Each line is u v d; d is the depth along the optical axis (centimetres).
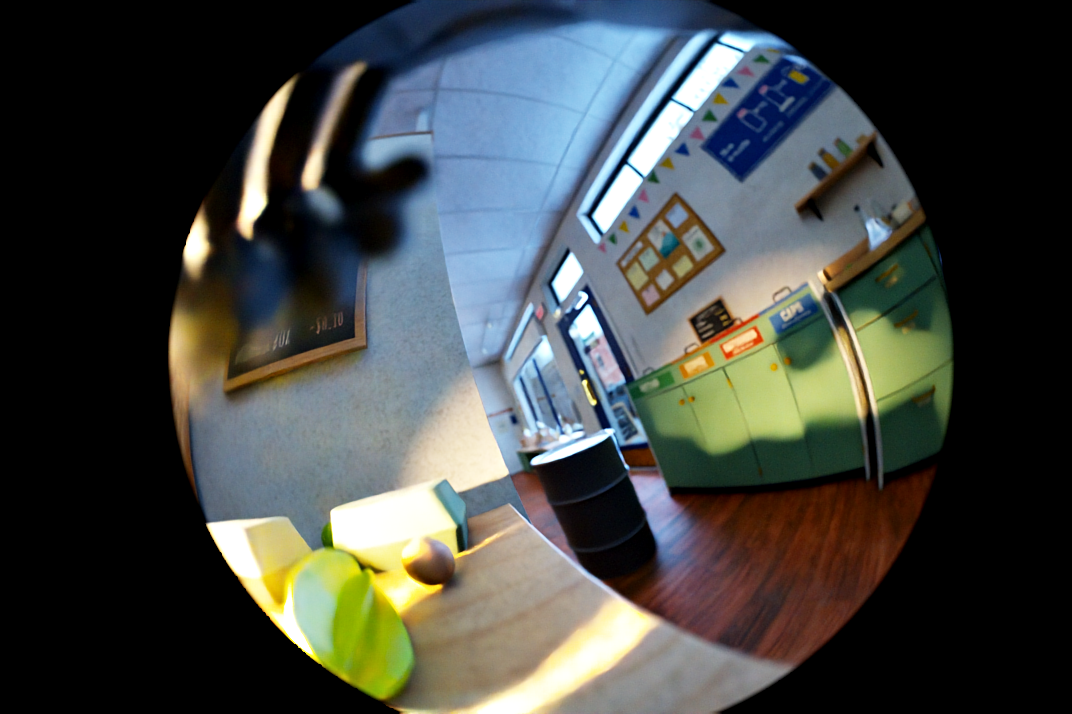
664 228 158.6
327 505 21.8
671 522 116.6
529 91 105.0
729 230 117.3
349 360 32.5
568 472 101.4
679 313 171.0
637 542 92.8
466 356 41.7
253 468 15.7
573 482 100.1
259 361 21.4
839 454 52.5
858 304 38.6
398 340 37.7
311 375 28.2
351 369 32.2
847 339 68.9
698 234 136.9
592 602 7.8
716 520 94.7
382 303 38.7
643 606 58.8
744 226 107.6
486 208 208.5
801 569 32.0
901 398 24.1
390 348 36.6
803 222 74.4
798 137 49.8
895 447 24.0
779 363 78.8
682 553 83.3
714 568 62.0
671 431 144.0
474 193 185.2
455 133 120.3
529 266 332.4
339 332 31.4
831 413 57.6
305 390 26.8
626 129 146.6
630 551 89.9
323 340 29.5
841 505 40.6
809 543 39.4
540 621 7.0
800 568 32.8
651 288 187.4
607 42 67.3
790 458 75.6
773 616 22.9
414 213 49.6
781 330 75.5
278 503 16.5
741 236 111.8
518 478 477.9
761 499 86.8
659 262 173.1
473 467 34.9
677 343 179.3
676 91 102.5
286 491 18.5
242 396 18.4
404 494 17.7
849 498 39.4
